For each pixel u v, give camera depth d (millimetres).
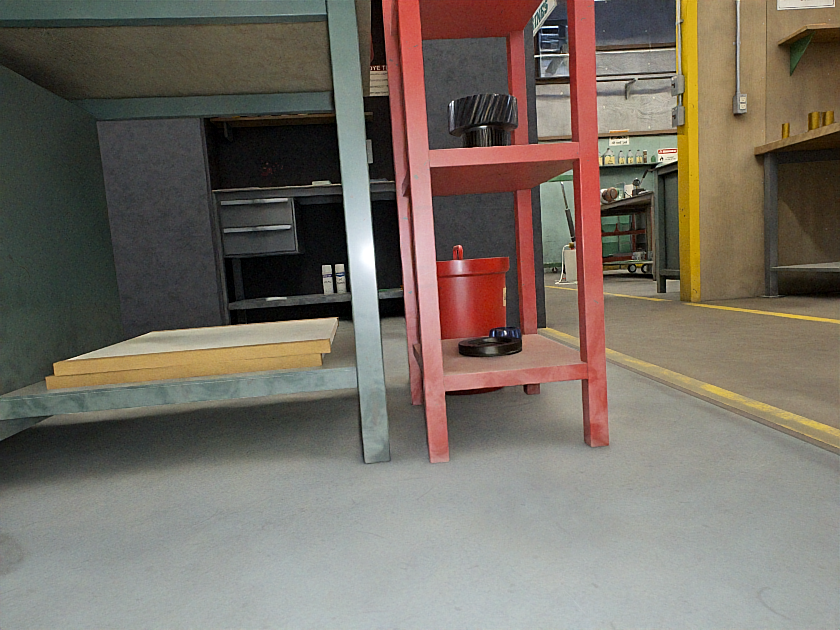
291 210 3548
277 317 4115
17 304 1098
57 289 1240
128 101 1521
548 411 1316
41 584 717
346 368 1061
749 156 3427
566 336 2436
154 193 2503
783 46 3384
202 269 2593
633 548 699
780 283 3522
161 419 1496
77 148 1379
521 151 997
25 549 815
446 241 2689
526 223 1437
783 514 761
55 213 1257
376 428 1047
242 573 704
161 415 1539
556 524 772
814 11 3382
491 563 685
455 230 2676
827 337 2009
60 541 831
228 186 3998
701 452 999
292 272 4095
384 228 4129
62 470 1145
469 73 2588
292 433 1282
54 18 942
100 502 964
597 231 1022
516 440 1127
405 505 863
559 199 9622
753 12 3347
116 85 1418
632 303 3639
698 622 558
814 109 3438
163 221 2523
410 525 797
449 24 1322
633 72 9546
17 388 1079
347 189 1002
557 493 869
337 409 1468
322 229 4087
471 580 653
